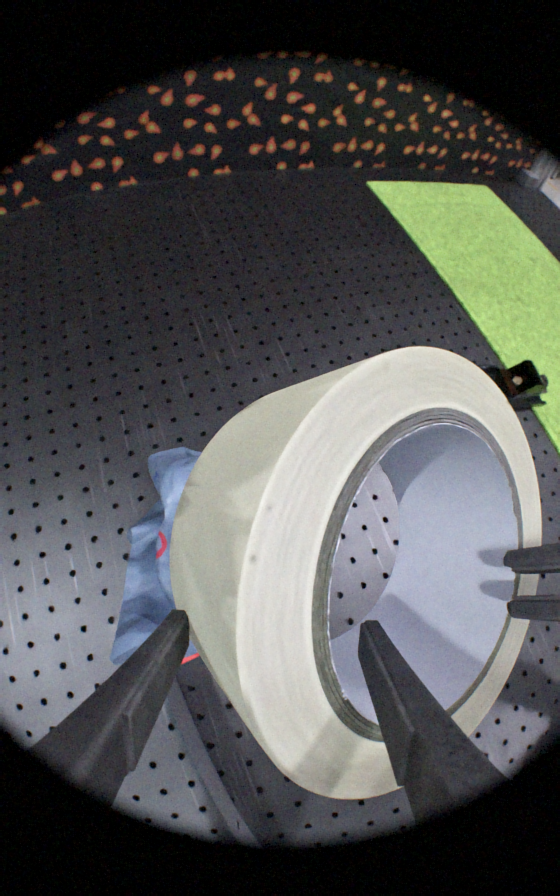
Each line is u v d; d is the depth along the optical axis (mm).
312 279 485
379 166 648
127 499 332
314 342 439
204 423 374
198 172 550
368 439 71
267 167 583
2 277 420
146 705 55
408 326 474
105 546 312
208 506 77
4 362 371
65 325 401
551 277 582
